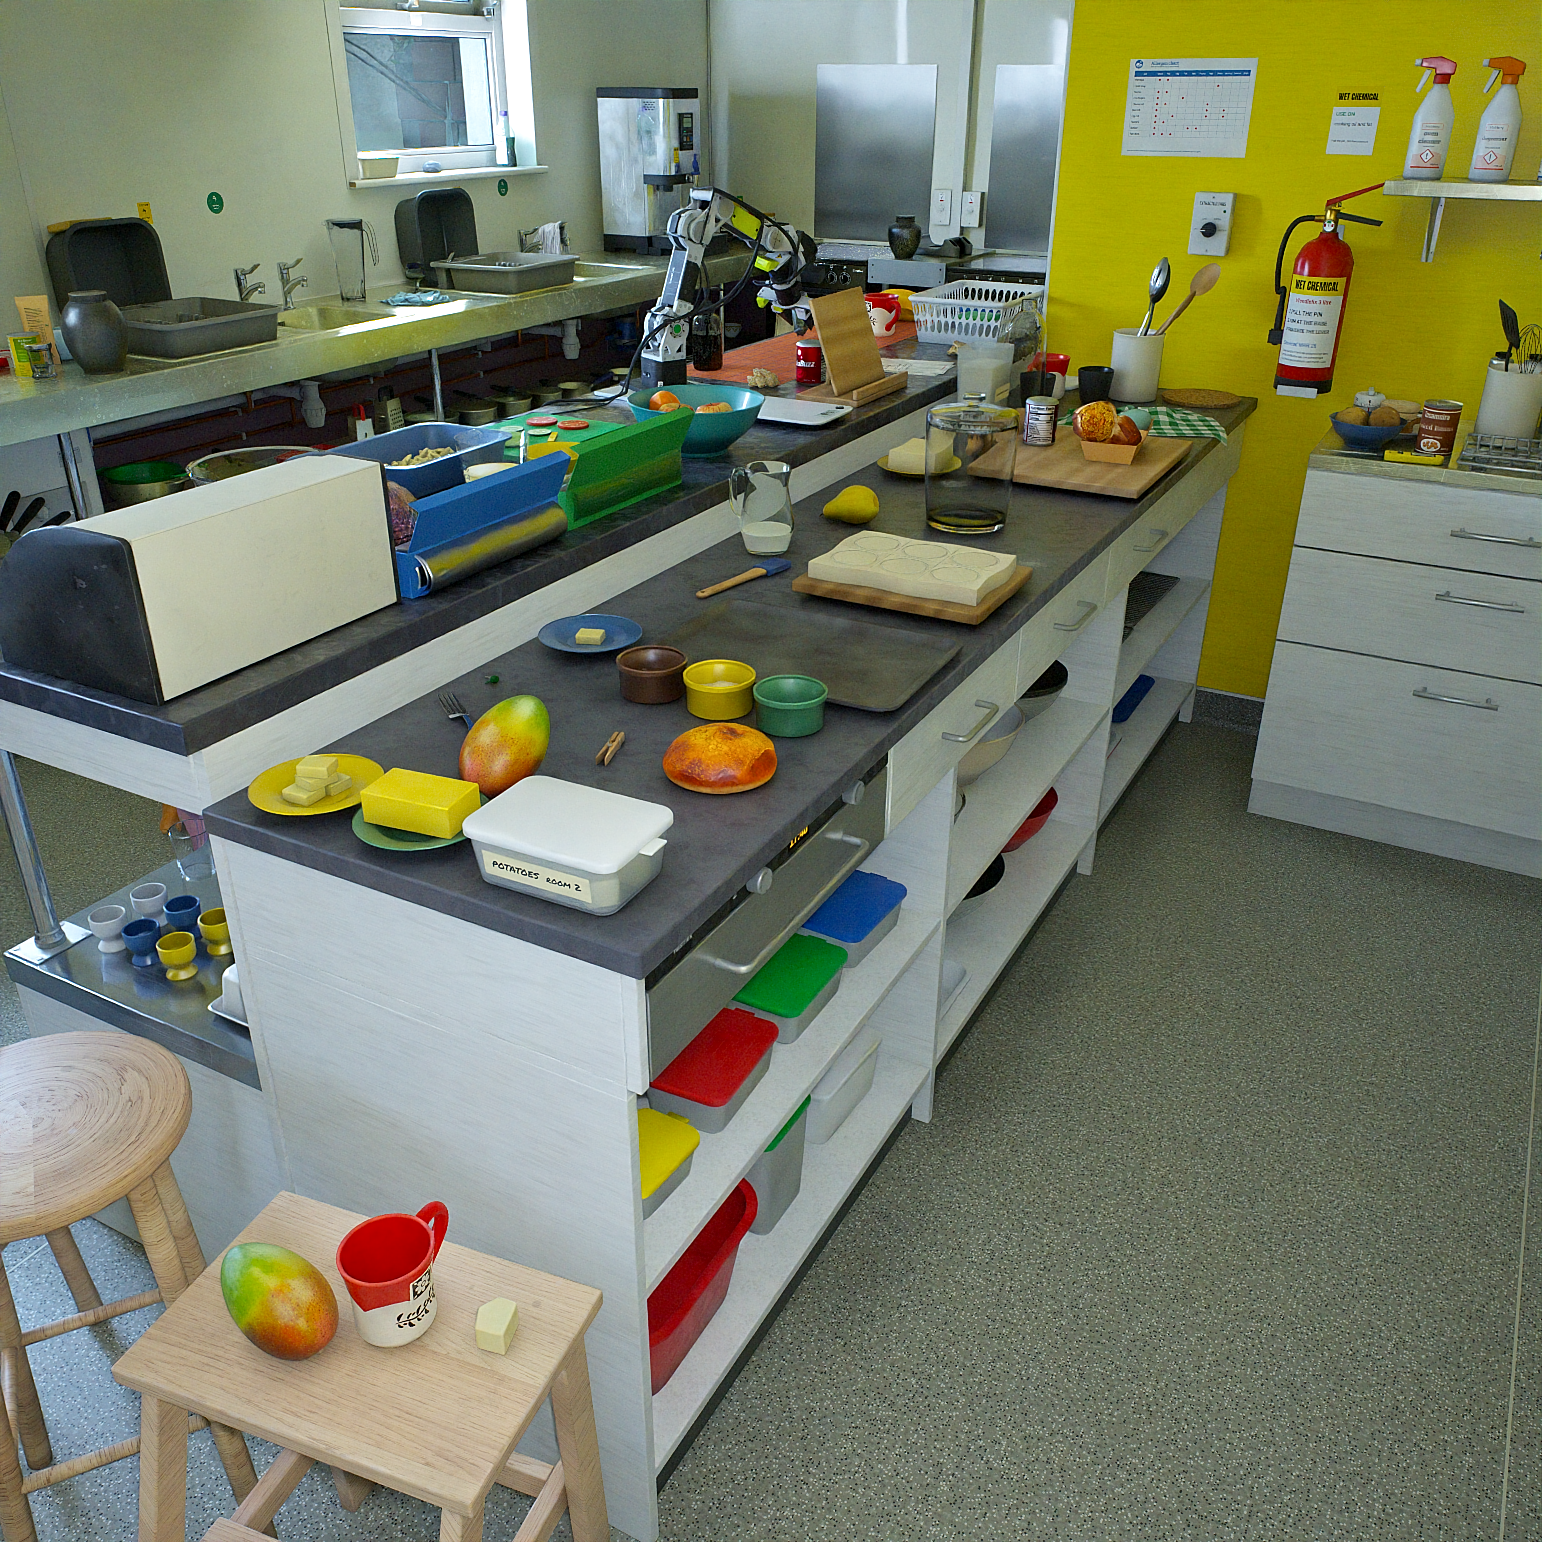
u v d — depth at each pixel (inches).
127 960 75.73
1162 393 134.71
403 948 56.58
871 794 67.50
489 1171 59.99
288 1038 63.51
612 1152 55.30
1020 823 97.34
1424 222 122.82
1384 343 128.18
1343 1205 86.47
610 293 206.29
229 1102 71.07
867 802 67.25
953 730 76.56
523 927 51.16
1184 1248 83.21
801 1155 83.44
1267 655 145.11
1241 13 123.18
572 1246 59.23
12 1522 58.96
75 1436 71.25
